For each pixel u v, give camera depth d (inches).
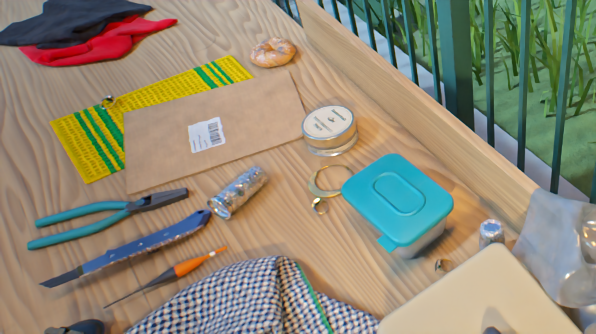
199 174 37.30
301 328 28.41
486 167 33.20
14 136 39.91
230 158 38.18
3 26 49.78
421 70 98.03
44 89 43.66
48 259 32.68
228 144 39.18
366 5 68.02
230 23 51.13
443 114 35.28
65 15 49.40
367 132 40.51
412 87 37.31
